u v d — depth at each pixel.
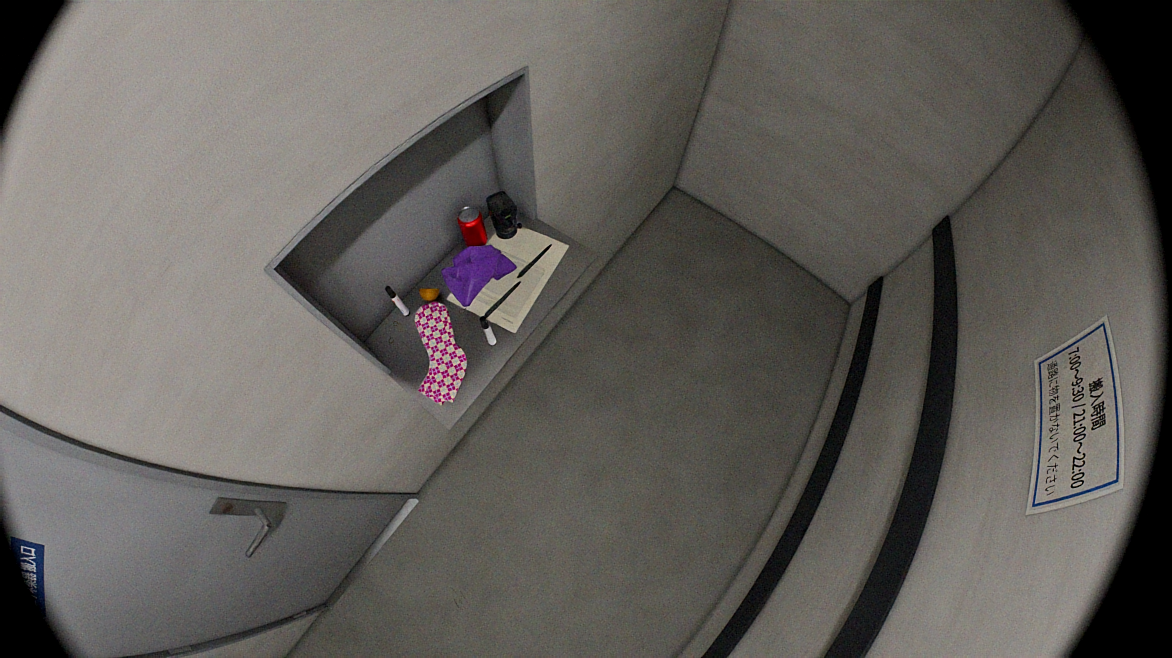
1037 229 0.487
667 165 1.938
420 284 0.961
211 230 0.304
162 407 0.311
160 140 0.183
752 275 2.092
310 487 0.771
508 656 1.235
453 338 0.894
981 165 0.828
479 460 1.631
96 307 0.174
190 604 0.414
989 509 0.408
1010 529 0.305
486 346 0.894
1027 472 0.333
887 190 1.346
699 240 2.182
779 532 1.353
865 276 1.812
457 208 0.930
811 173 1.621
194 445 0.389
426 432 1.267
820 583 0.874
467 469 1.611
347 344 0.668
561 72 0.713
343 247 0.672
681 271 2.081
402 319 0.917
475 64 0.517
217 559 0.507
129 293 0.218
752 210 2.096
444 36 0.427
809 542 1.103
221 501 0.488
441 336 0.893
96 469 0.192
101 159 0.121
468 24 0.442
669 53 1.065
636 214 1.994
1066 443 0.231
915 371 1.055
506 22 0.495
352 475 0.944
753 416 1.739
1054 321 0.375
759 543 1.439
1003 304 0.636
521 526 1.513
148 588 0.279
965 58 0.574
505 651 1.246
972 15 0.401
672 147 1.809
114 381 0.219
